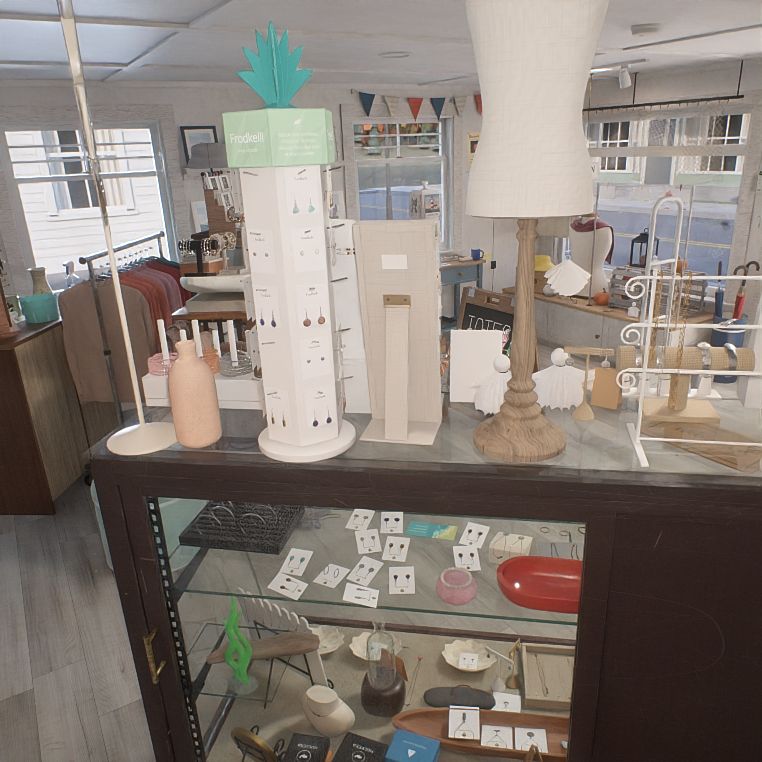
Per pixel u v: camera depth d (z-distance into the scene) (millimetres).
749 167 4562
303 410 1053
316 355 1025
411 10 2361
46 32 2497
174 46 2852
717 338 4766
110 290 3306
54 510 3416
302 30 2669
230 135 922
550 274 1017
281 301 991
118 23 2325
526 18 836
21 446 3277
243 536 1416
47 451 3363
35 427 3264
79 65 938
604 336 5206
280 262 967
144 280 3499
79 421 3670
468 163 5766
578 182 896
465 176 5794
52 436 3409
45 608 2707
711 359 1127
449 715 1625
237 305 2981
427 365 1129
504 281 6386
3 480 3356
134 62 3292
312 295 983
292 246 945
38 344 3298
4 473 3341
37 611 2691
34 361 3263
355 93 5038
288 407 1044
